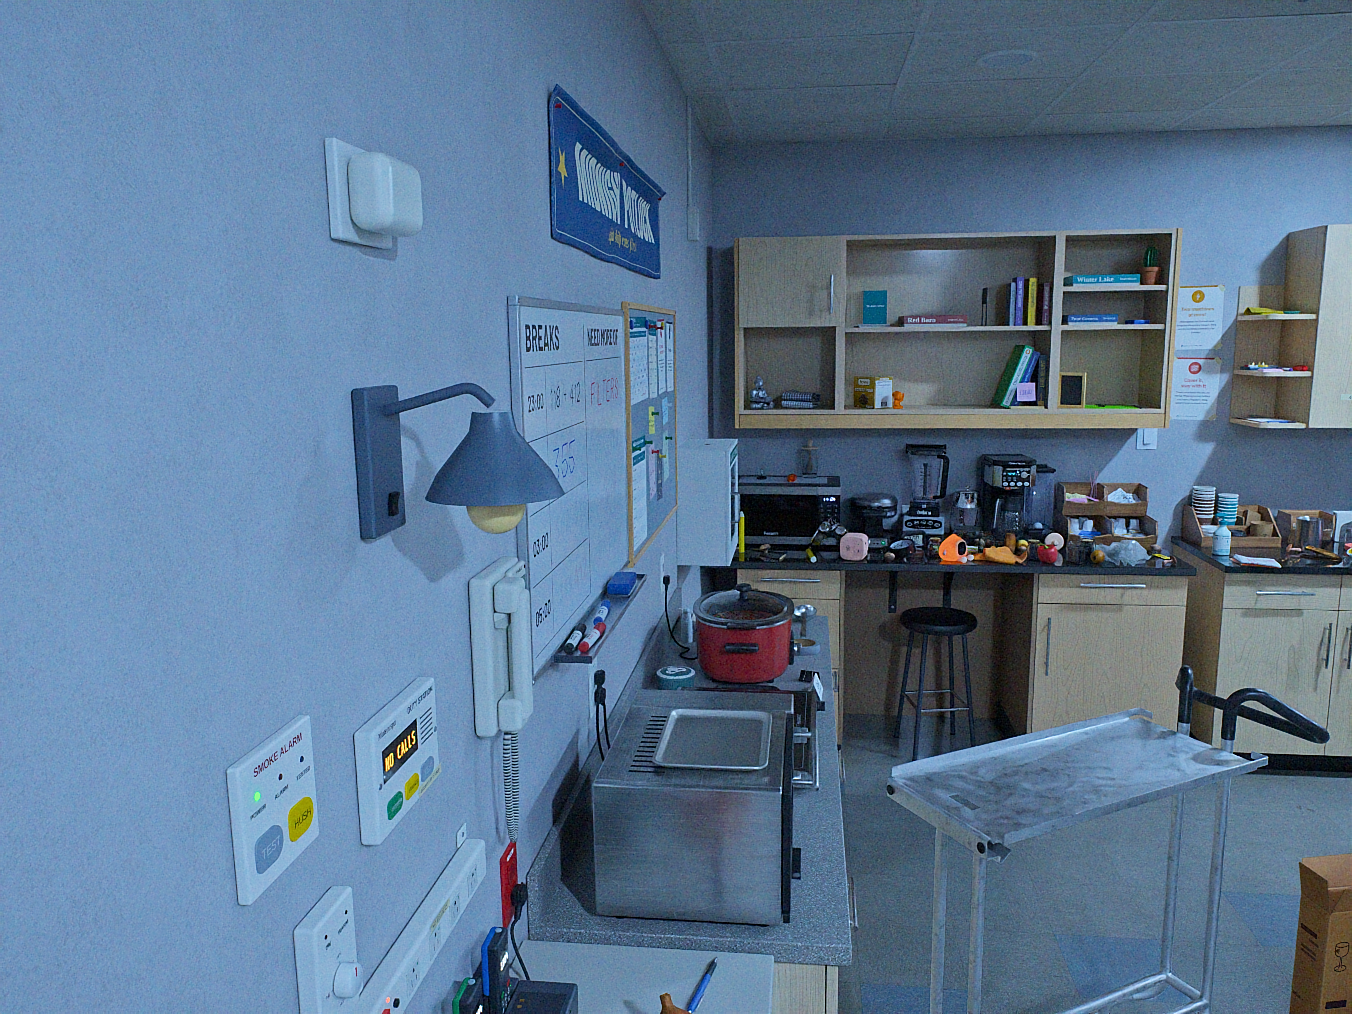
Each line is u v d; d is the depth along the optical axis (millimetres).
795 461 4811
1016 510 4453
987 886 3406
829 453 4786
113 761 652
